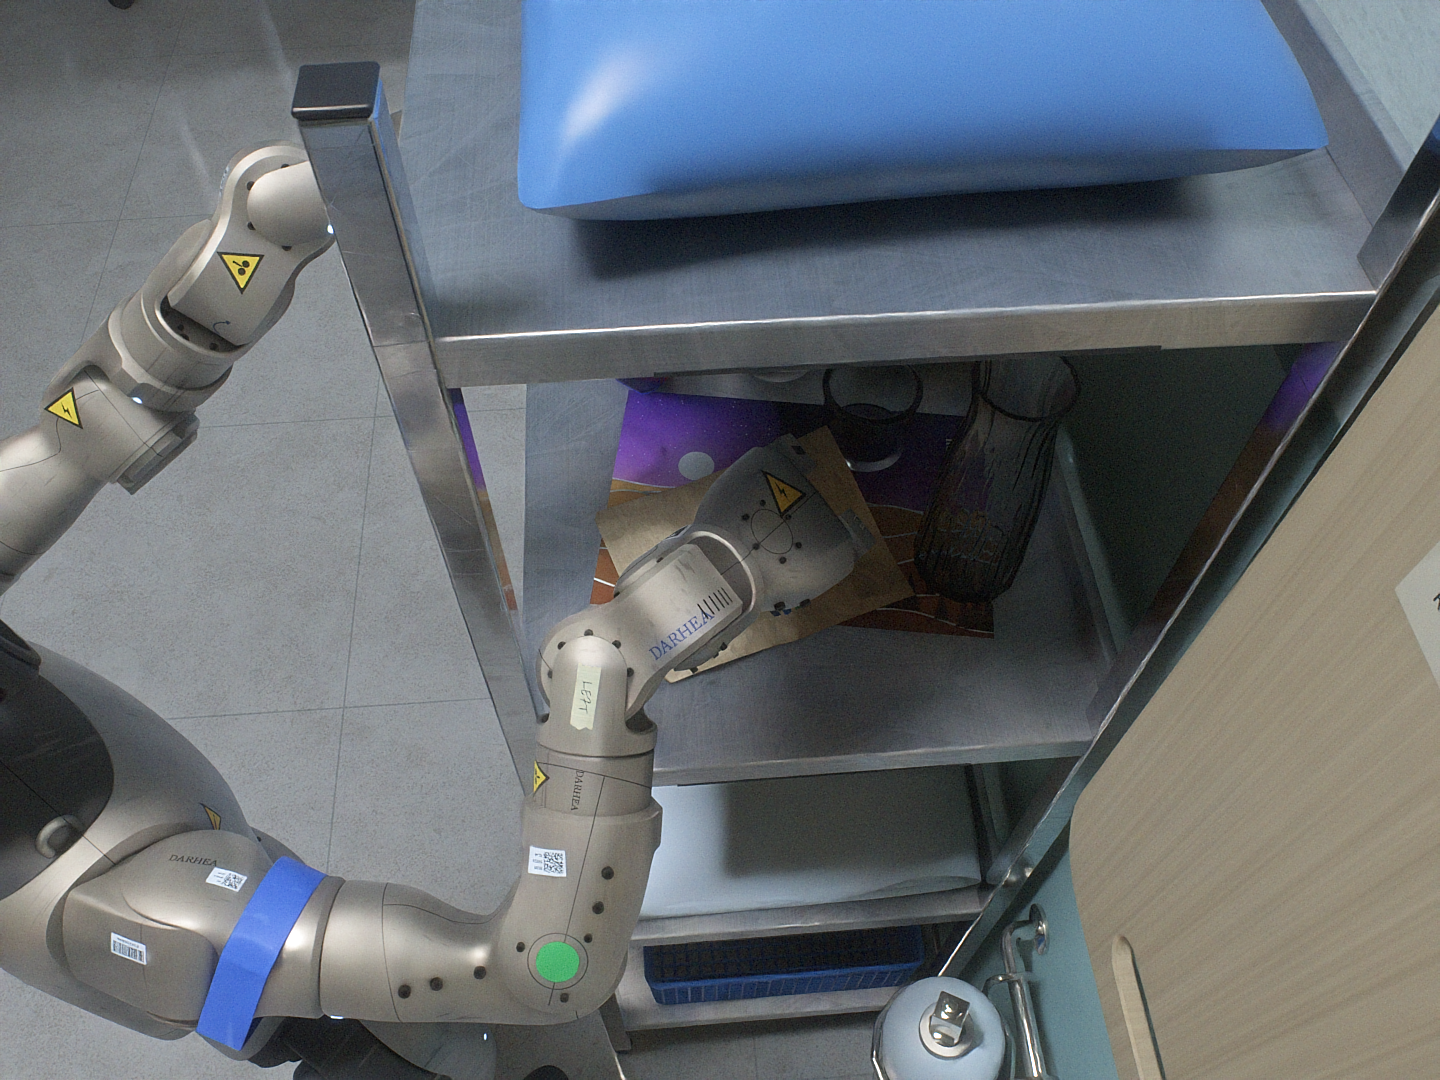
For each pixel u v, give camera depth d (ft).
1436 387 1.390
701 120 1.374
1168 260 1.544
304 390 7.294
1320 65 1.672
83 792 1.914
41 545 2.203
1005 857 3.430
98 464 2.136
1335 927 1.653
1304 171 1.649
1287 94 1.438
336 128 1.185
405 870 5.611
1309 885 1.716
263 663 6.227
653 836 1.872
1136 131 1.443
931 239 1.562
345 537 6.681
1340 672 1.617
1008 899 3.644
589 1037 5.196
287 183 1.833
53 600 6.435
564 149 1.375
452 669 6.216
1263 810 1.840
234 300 1.866
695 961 4.873
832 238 1.562
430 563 6.586
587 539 2.956
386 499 6.831
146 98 8.948
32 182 8.398
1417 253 1.450
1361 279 1.528
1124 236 1.569
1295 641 1.727
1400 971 1.507
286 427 7.128
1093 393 2.959
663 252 1.544
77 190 8.347
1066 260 1.542
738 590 1.963
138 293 1.972
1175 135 1.448
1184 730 2.104
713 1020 4.754
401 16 9.558
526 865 1.844
